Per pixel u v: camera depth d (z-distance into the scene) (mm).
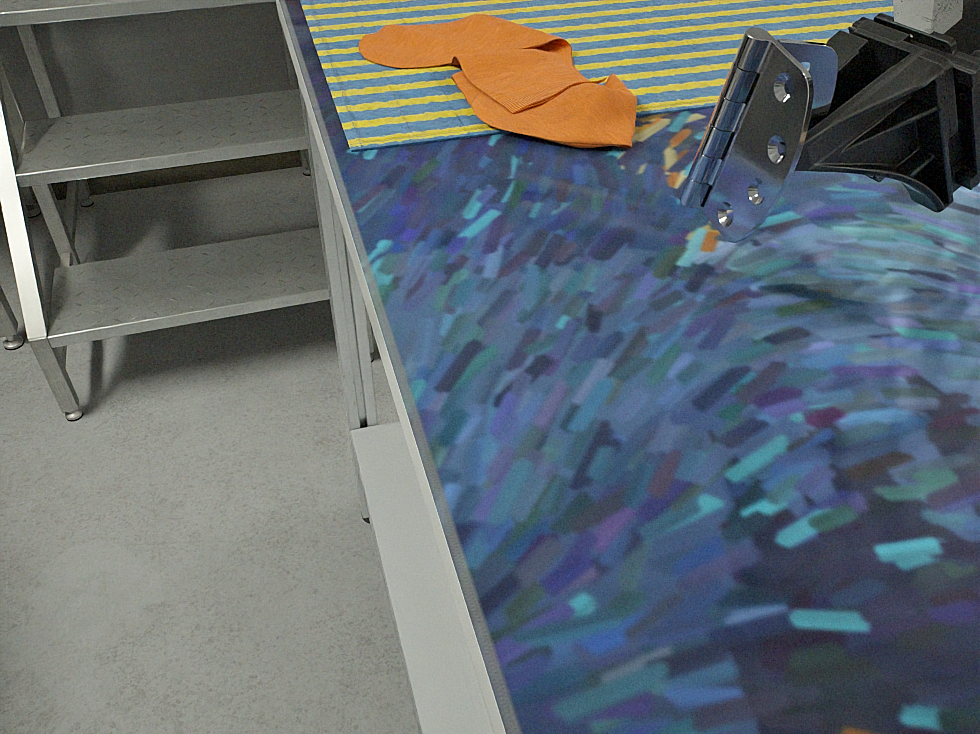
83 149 1528
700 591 350
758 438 413
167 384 1660
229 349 1739
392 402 1633
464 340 464
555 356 455
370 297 494
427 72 713
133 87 2065
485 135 636
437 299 490
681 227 549
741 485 392
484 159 611
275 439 1558
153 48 2021
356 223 547
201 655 1243
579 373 446
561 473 395
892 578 356
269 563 1361
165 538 1394
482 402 429
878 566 360
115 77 2037
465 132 636
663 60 738
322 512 1437
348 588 1329
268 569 1353
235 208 2130
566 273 511
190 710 1182
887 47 440
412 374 443
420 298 491
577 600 346
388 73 711
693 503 383
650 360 454
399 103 670
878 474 398
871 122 441
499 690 317
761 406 430
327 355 1730
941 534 373
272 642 1260
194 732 1160
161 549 1378
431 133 634
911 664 327
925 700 317
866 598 348
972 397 437
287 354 1730
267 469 1505
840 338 470
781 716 311
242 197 2168
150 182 2207
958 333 474
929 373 450
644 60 738
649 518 377
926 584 354
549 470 397
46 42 1943
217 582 1334
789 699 316
